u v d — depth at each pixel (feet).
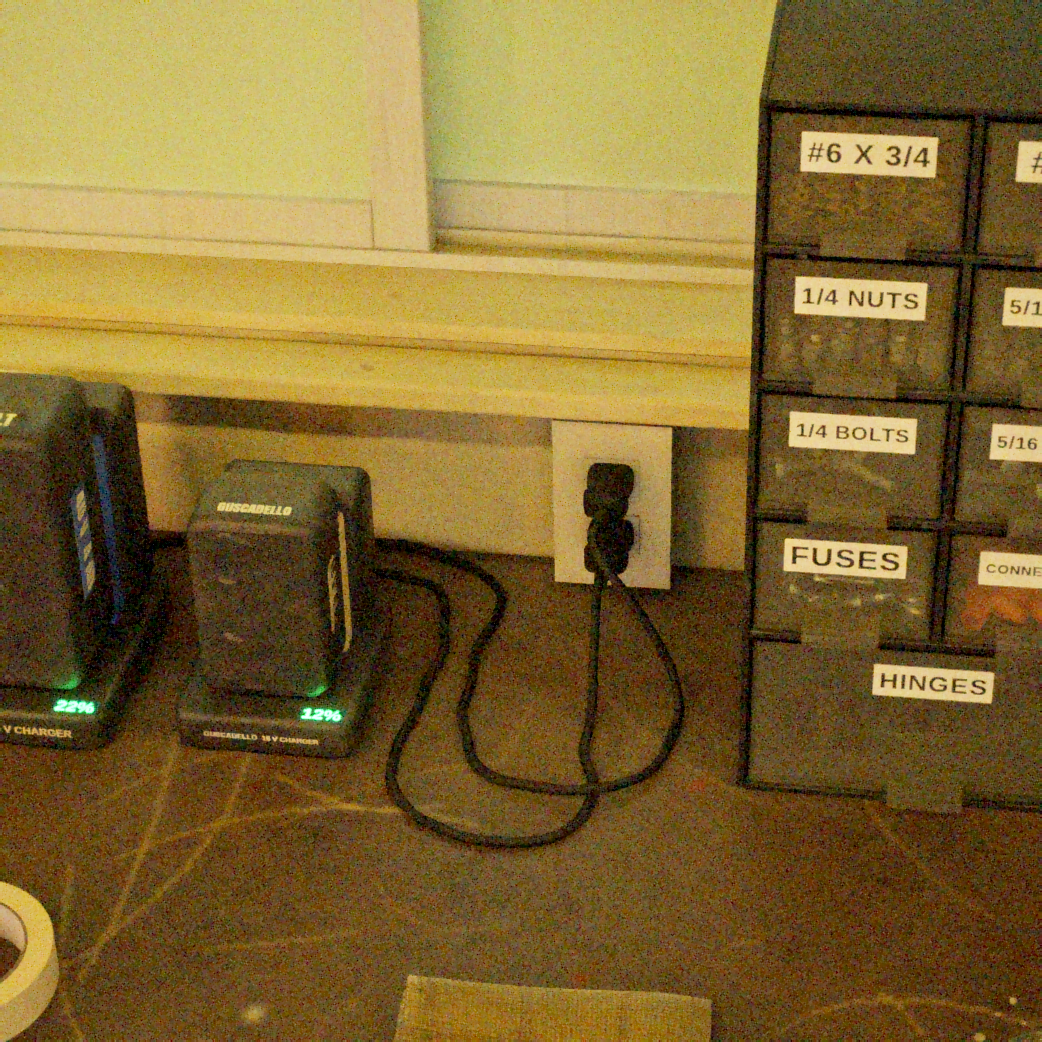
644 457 4.963
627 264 5.122
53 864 4.528
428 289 5.122
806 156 3.945
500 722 4.832
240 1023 4.198
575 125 5.136
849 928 4.352
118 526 4.917
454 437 5.155
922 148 3.909
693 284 5.116
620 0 4.974
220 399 5.189
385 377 4.947
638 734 4.793
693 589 5.171
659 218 5.194
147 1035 4.180
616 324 4.991
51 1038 4.179
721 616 5.093
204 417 5.219
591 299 5.075
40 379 4.634
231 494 4.609
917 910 4.385
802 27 4.117
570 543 5.102
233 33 5.016
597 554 4.780
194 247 5.249
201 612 4.658
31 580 4.633
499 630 5.071
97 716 4.741
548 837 4.535
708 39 4.992
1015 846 4.514
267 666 4.705
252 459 5.259
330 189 5.176
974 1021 4.167
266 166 5.169
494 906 4.415
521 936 4.353
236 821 4.613
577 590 5.177
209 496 4.607
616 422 4.937
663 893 4.433
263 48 5.025
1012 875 4.452
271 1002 4.236
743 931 4.351
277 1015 4.211
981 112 3.860
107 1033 4.186
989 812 4.590
